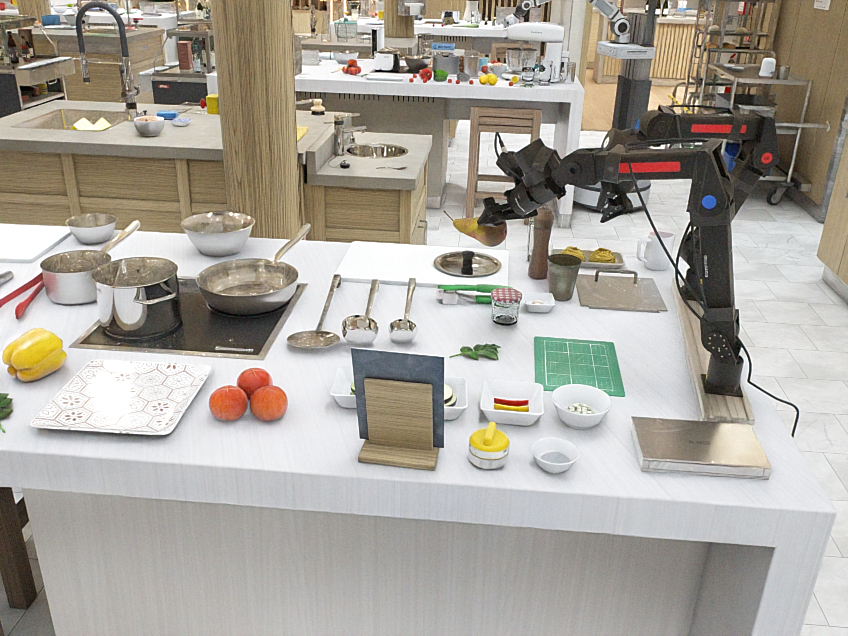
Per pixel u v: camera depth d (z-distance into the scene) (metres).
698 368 1.603
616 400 1.539
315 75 5.307
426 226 4.049
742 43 7.052
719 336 1.460
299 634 1.845
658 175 1.421
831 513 1.247
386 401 1.290
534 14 9.275
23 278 2.012
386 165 3.642
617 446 1.395
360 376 1.276
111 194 3.589
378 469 1.315
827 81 5.708
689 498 1.267
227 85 3.111
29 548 2.444
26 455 1.338
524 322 1.852
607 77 11.480
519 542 1.676
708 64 6.466
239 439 1.384
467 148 7.548
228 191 3.333
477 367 1.646
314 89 5.184
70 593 1.854
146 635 1.890
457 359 1.676
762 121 1.740
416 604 1.774
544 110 5.647
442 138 5.525
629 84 5.587
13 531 2.126
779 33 6.737
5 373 1.571
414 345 1.730
